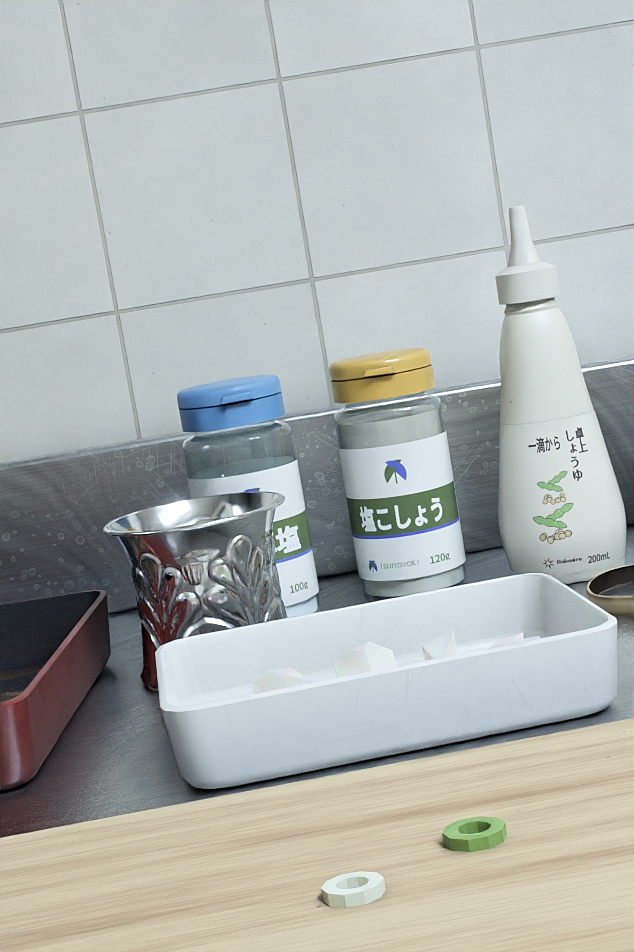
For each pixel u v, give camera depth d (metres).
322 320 0.790
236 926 0.337
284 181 0.780
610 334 0.796
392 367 0.688
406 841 0.369
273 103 0.775
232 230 0.782
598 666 0.496
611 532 0.689
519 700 0.494
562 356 0.685
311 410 0.792
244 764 0.486
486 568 0.753
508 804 0.382
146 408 0.792
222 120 0.775
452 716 0.492
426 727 0.492
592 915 0.314
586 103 0.781
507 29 0.774
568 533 0.683
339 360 0.722
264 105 0.775
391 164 0.781
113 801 0.497
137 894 0.364
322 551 0.792
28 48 0.767
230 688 0.577
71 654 0.599
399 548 0.700
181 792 0.495
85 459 0.781
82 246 0.780
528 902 0.325
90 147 0.774
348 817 0.392
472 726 0.494
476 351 0.795
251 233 0.783
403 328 0.792
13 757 0.520
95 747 0.561
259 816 0.403
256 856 0.376
